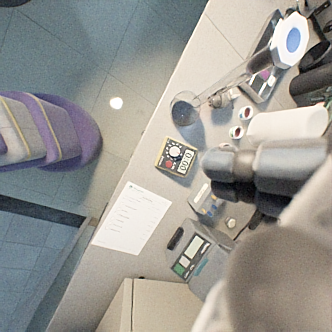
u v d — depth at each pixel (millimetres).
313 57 330
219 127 322
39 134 539
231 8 256
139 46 914
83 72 869
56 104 737
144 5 861
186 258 317
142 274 386
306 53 321
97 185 1098
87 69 870
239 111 322
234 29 268
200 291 296
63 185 1025
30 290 1191
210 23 253
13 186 936
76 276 326
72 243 855
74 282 329
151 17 888
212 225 411
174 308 335
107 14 823
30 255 1104
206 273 294
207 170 55
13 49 754
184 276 317
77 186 1056
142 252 363
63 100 756
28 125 493
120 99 971
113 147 1050
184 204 357
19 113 465
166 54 973
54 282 639
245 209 433
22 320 489
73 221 1125
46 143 554
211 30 257
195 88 280
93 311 373
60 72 837
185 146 280
